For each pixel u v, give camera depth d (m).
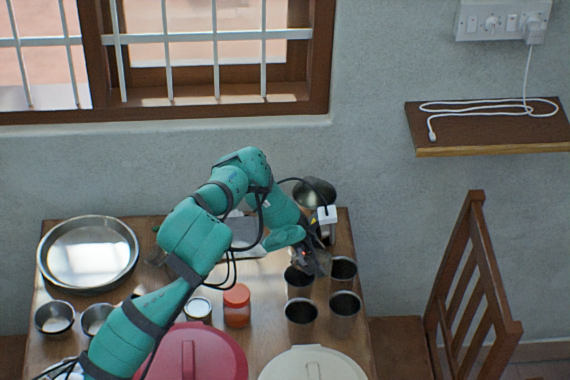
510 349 2.067
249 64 2.334
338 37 2.181
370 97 2.304
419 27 2.174
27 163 2.368
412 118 2.278
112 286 2.277
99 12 2.185
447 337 2.446
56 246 2.365
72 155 2.361
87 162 2.380
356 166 2.458
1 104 2.308
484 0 2.113
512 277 2.811
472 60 2.250
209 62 2.331
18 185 2.416
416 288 2.813
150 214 2.521
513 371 3.071
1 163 2.362
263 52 2.253
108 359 1.630
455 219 2.622
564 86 2.326
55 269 2.315
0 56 4.131
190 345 2.034
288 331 2.184
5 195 2.436
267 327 2.239
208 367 2.034
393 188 2.522
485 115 2.290
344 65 2.232
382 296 2.827
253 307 2.278
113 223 2.403
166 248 1.620
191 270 1.609
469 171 2.500
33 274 2.648
